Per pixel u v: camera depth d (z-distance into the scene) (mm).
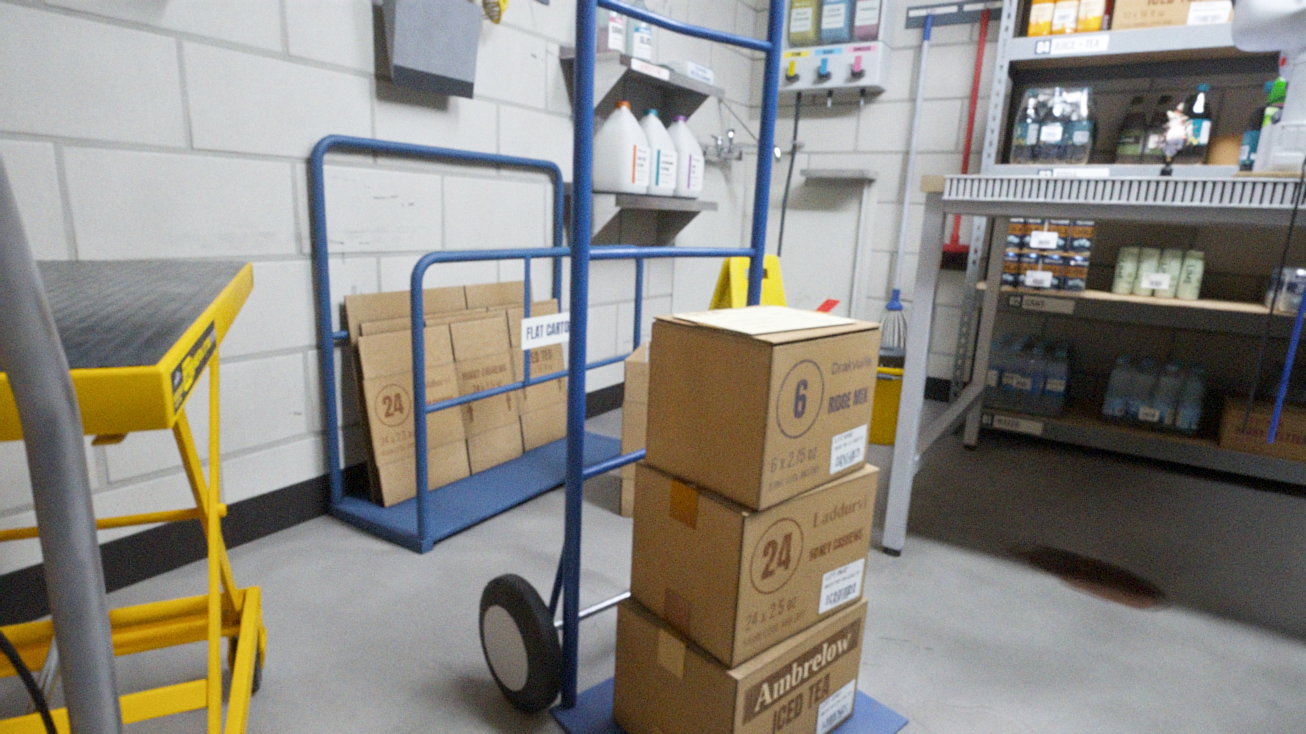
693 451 873
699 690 883
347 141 1541
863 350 901
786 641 911
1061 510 1885
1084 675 1194
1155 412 2244
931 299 1451
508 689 1044
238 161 1389
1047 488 2039
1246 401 2178
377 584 1381
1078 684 1170
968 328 2424
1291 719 1107
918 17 2776
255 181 1422
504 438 1974
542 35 2038
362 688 1087
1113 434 2248
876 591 1435
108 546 1297
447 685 1102
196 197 1336
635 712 985
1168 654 1263
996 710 1099
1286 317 1979
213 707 759
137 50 1222
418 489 1478
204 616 1059
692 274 2983
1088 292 2412
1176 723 1087
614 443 2175
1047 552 1635
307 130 1496
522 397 2054
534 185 2104
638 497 954
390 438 1664
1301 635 1342
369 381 1622
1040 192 1280
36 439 310
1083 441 2296
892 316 2925
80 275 781
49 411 308
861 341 894
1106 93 2501
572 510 978
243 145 1392
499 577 1052
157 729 987
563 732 1014
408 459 1705
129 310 569
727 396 822
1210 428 2328
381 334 1653
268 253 1467
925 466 2178
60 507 319
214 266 927
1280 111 1357
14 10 1082
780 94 3124
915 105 2784
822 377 847
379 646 1191
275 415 1533
